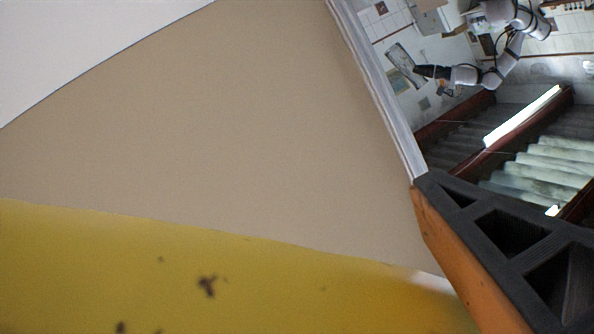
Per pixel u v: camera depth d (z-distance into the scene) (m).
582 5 3.473
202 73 0.477
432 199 0.062
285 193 0.512
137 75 0.460
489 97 5.720
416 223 0.558
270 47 0.492
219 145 0.489
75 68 0.395
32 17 0.199
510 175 3.776
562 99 4.237
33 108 0.434
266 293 0.051
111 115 0.457
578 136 3.721
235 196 0.499
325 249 0.531
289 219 0.517
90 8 0.250
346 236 0.536
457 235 0.055
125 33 0.381
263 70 0.492
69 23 0.252
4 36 0.195
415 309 0.059
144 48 0.459
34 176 0.441
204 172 0.488
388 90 0.509
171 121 0.474
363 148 0.530
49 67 0.326
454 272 0.060
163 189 0.479
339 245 0.535
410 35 5.489
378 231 0.546
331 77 0.512
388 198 0.545
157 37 0.461
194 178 0.486
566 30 3.893
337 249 0.535
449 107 5.723
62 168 0.449
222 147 0.490
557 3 3.715
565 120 4.091
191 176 0.485
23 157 0.436
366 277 0.060
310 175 0.517
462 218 0.056
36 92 0.382
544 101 4.174
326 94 0.513
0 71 0.245
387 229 0.549
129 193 0.470
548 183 3.280
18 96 0.347
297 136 0.509
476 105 5.682
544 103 4.177
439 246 0.063
